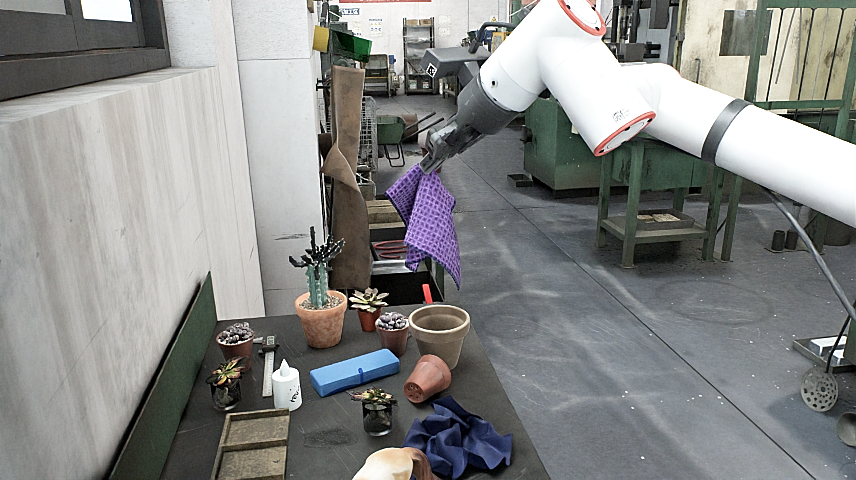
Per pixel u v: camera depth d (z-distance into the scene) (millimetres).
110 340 780
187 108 1295
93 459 702
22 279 572
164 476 866
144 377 902
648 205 5065
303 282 2358
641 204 5098
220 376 1009
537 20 678
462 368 1136
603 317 3095
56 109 672
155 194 1022
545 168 5389
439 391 1044
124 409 812
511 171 6399
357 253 2467
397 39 14503
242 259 1905
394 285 2997
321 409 1019
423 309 1159
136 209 919
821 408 2310
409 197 923
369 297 1265
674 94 700
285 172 2213
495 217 4812
